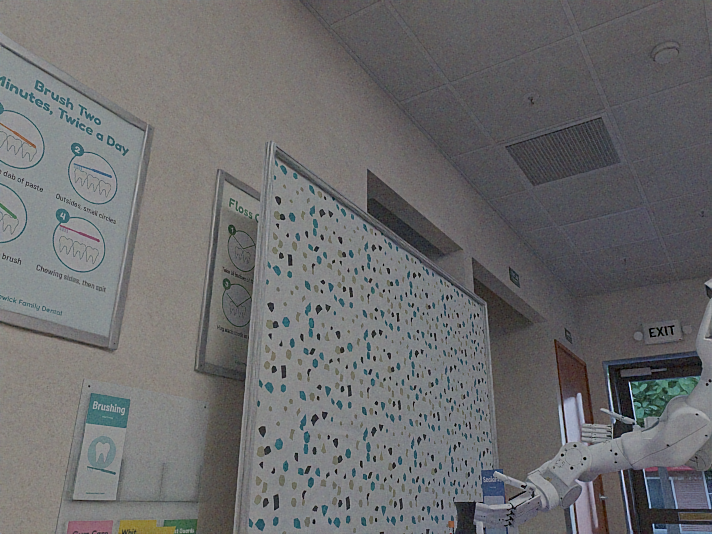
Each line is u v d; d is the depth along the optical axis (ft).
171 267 5.091
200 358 5.106
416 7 7.954
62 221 4.294
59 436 3.975
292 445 4.840
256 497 4.377
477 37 8.451
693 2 7.818
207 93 5.934
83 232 4.422
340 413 5.513
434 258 11.491
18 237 3.995
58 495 3.890
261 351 4.743
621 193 12.597
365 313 6.269
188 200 5.419
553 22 8.172
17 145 4.119
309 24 7.956
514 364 15.587
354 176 8.168
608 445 4.864
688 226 14.034
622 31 8.311
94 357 4.309
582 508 14.646
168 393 4.800
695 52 8.676
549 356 15.150
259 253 4.930
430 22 8.198
